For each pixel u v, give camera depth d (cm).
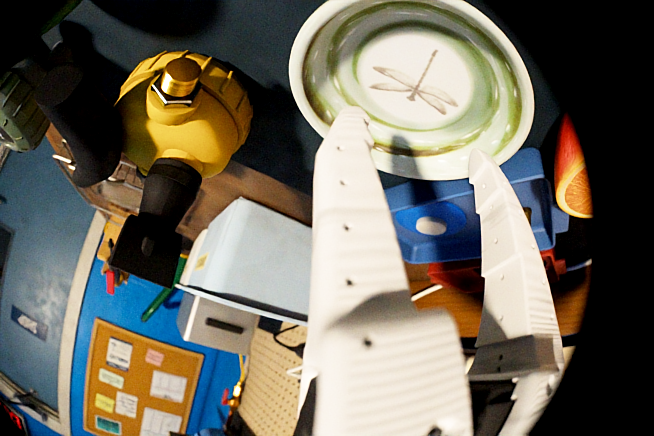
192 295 60.2
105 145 8.8
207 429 62.3
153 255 8.9
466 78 6.4
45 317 95.2
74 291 99.4
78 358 94.9
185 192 10.8
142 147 11.3
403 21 5.4
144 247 8.8
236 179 23.5
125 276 47.8
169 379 112.9
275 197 25.1
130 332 109.0
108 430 90.7
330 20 5.6
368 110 10.2
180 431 108.6
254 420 65.5
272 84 11.5
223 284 23.9
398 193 15.8
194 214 37.5
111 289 46.3
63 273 104.7
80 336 98.0
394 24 5.7
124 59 10.5
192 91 8.3
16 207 92.8
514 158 8.6
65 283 104.5
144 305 115.7
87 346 98.7
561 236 11.7
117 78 12.2
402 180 15.9
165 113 8.4
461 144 9.3
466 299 29.1
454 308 30.5
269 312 25.3
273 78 11.1
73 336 94.9
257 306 24.9
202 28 8.6
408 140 10.8
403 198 15.3
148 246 8.8
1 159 82.6
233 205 26.9
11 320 82.2
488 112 7.0
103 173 11.0
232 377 99.0
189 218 40.4
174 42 9.5
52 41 7.5
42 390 82.6
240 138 12.8
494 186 5.3
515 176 8.4
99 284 107.3
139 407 102.8
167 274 9.0
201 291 24.2
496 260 5.1
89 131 7.5
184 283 40.3
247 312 61.2
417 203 14.1
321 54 7.6
